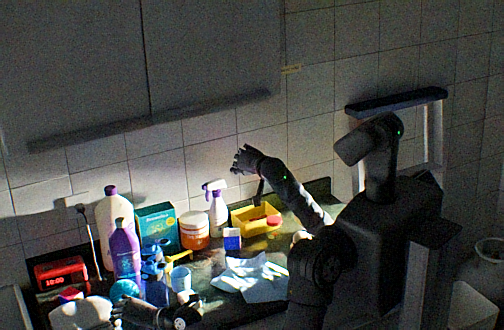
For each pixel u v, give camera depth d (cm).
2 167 211.2
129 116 191.9
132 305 177.4
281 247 241.5
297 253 157.4
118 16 179.1
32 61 173.1
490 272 302.8
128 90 188.7
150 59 188.1
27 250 226.1
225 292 219.3
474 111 297.5
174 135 235.2
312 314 155.9
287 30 239.1
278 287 219.9
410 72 271.8
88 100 184.5
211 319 207.3
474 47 282.9
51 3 169.5
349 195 282.2
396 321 246.2
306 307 155.8
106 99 186.8
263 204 259.0
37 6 168.1
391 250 159.7
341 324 233.3
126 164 231.1
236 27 196.2
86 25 176.1
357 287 164.1
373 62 261.5
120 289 210.2
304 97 253.3
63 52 176.1
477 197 321.1
